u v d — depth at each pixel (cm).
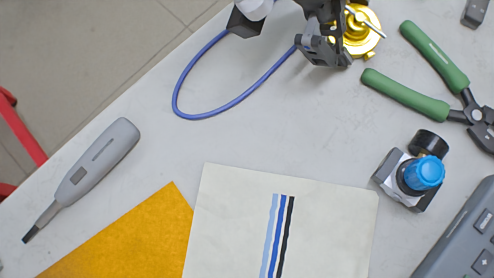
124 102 50.7
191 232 46.9
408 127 50.1
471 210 44.2
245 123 50.1
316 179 48.7
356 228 46.8
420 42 50.8
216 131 49.9
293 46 51.7
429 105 48.6
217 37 51.9
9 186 74.1
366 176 48.8
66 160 49.1
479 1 51.6
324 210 47.6
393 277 46.2
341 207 47.5
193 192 48.3
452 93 51.0
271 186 47.9
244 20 43.7
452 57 52.1
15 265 46.3
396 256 46.7
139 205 47.7
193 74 51.5
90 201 48.0
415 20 53.2
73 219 47.6
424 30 52.9
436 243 46.5
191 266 46.1
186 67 51.1
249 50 52.1
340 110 50.5
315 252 46.5
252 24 44.2
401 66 51.8
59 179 48.6
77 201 48.0
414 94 49.0
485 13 51.4
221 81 51.3
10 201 48.0
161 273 46.0
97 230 47.3
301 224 47.4
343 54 47.8
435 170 39.8
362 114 50.4
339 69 51.6
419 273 43.9
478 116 48.5
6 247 46.7
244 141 49.6
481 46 52.5
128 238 46.8
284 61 51.8
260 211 47.3
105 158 46.8
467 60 52.0
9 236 47.0
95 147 47.1
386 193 48.1
